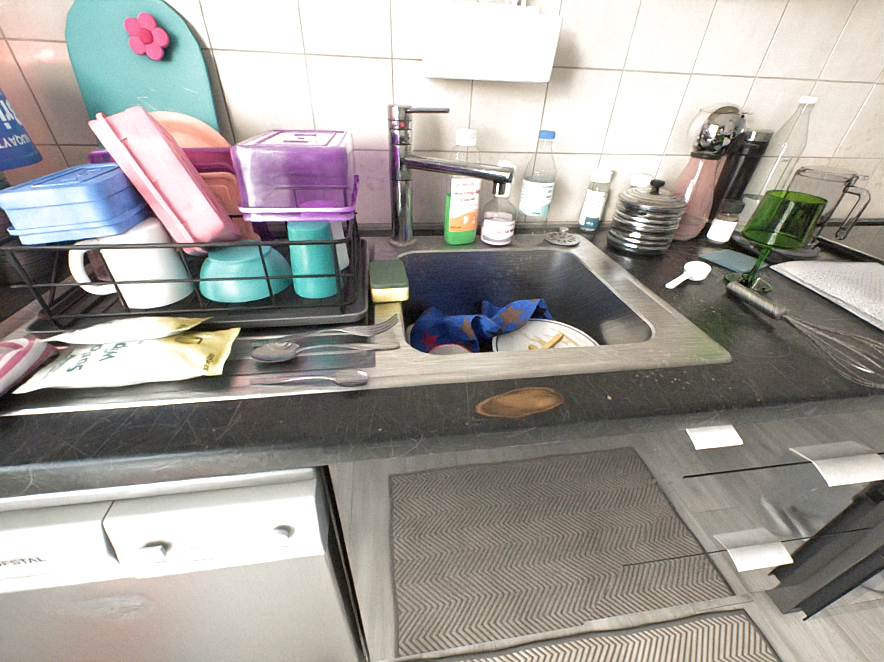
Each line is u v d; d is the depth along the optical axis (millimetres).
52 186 415
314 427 381
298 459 376
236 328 491
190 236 490
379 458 394
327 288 535
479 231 878
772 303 583
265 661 651
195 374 408
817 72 813
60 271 636
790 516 708
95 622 489
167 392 409
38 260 605
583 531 604
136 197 481
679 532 675
